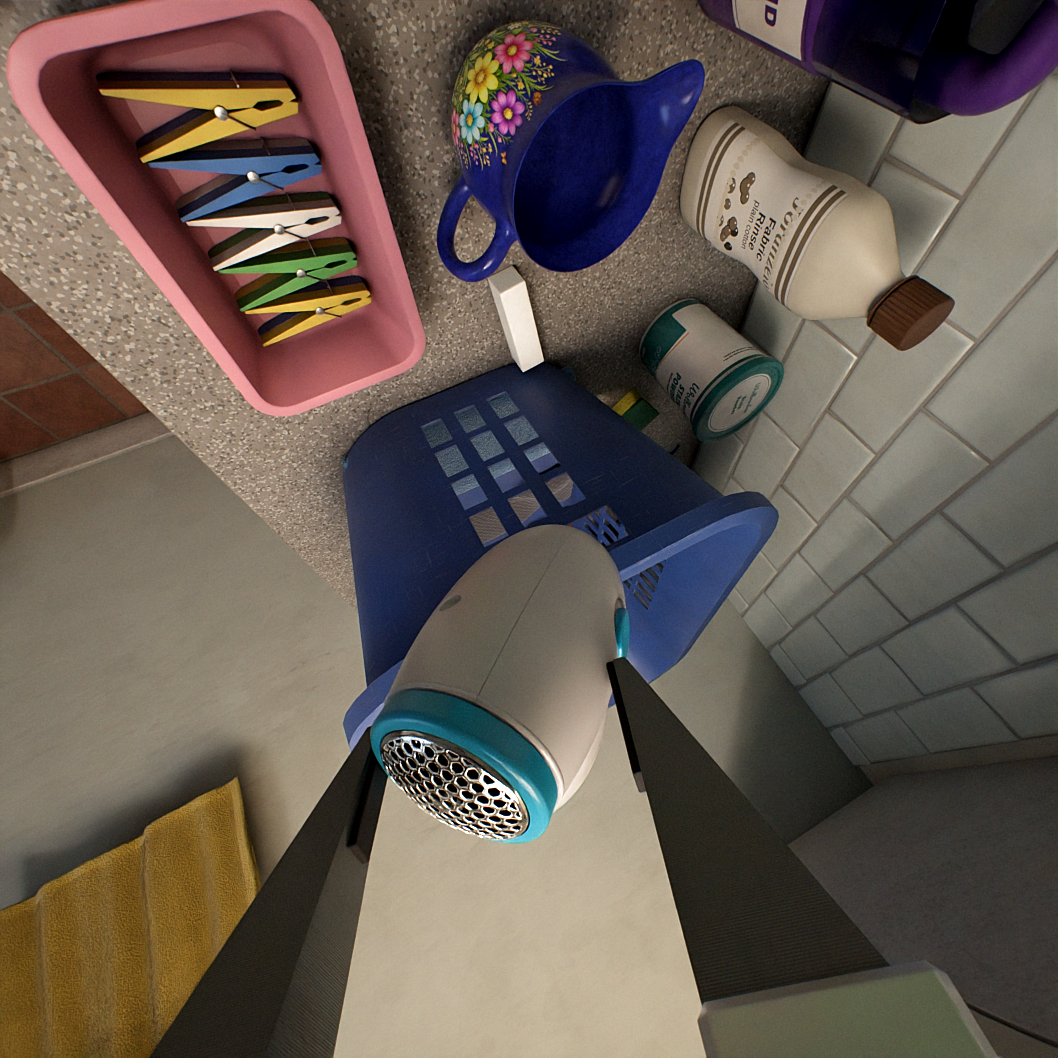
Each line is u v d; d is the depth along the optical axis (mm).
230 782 831
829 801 839
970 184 389
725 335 537
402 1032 727
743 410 569
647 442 457
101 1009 702
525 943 766
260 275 349
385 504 433
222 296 332
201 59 263
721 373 517
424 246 391
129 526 1169
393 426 486
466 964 758
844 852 600
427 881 809
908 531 564
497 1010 732
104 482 1235
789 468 694
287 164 292
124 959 720
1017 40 242
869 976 65
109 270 313
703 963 73
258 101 268
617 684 127
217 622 1042
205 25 252
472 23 305
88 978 722
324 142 294
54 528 1175
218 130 269
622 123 312
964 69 263
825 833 703
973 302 416
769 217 389
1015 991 283
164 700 969
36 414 1214
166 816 802
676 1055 704
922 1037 60
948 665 592
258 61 272
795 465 679
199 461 1254
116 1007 693
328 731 927
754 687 932
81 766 920
